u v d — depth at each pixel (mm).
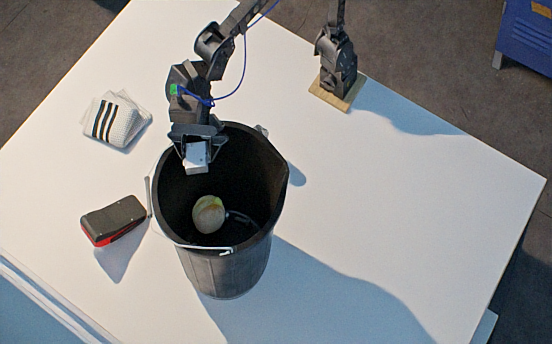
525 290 3151
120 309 2225
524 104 3594
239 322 2201
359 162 2451
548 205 3338
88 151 2485
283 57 2658
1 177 2444
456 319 2196
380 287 2246
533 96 3615
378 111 2544
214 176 2278
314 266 2281
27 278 1568
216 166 2259
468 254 2292
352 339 2172
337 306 2220
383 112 2541
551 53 3443
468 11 3871
